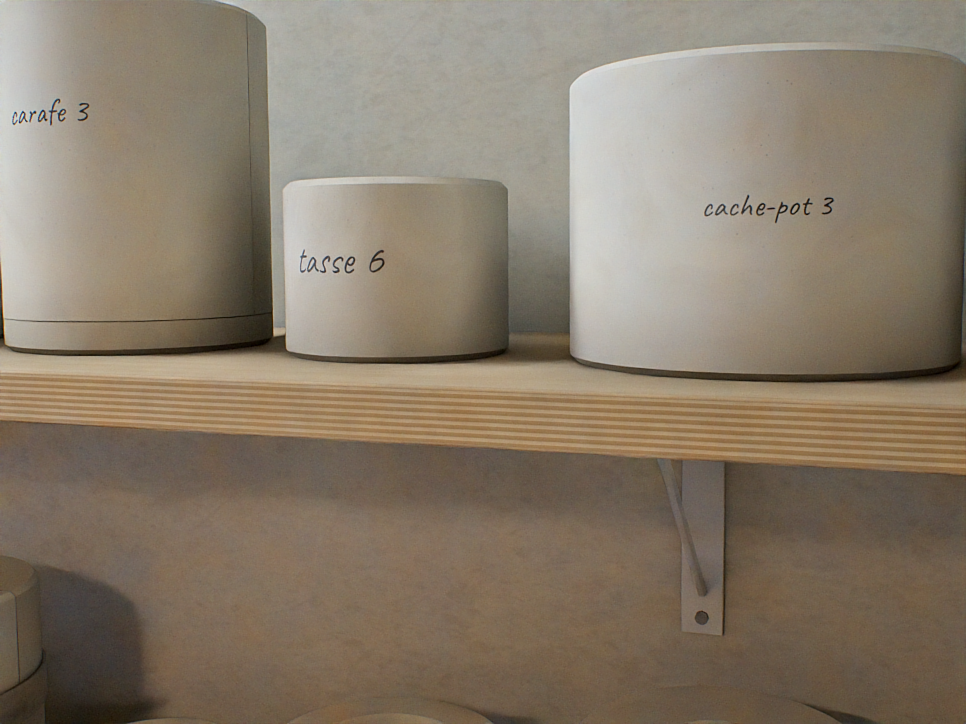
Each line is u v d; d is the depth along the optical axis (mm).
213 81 519
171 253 511
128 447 742
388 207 456
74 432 756
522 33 626
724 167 388
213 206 523
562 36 619
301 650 710
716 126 388
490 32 633
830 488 591
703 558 613
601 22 611
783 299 387
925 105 392
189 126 512
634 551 630
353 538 690
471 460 659
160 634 746
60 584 771
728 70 385
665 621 628
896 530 582
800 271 385
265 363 468
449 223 464
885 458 337
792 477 597
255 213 550
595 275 432
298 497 701
